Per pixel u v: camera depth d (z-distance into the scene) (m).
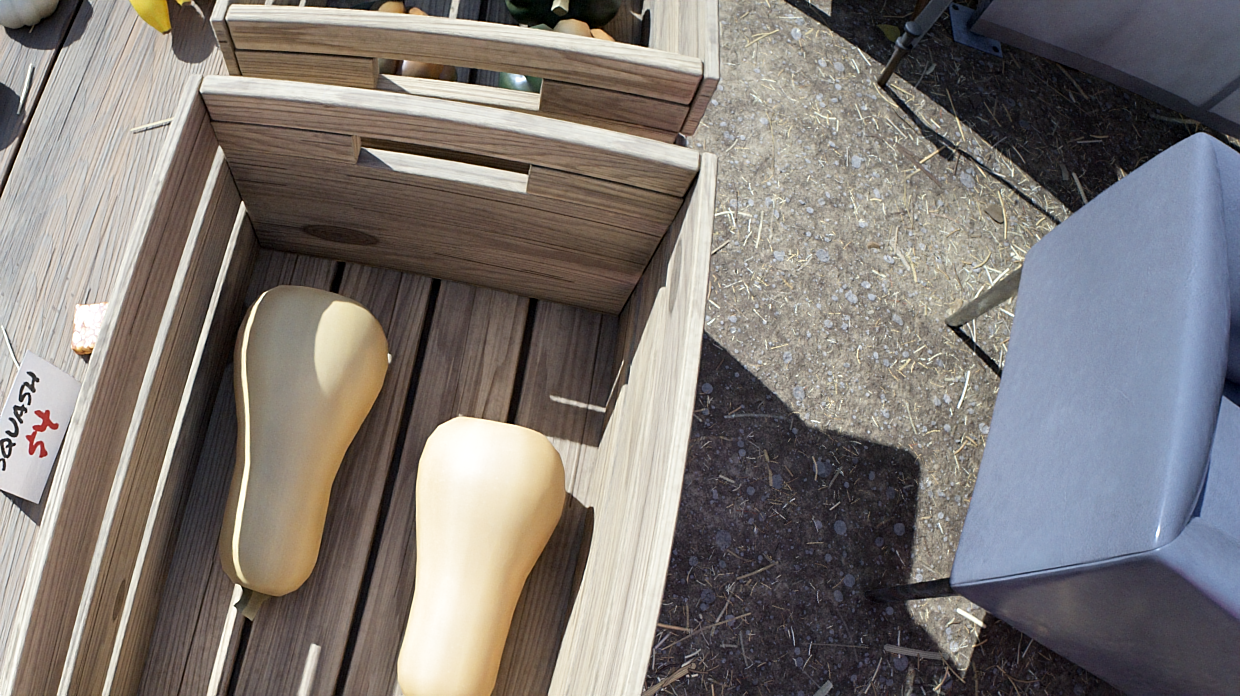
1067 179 1.338
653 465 0.393
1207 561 0.608
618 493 0.468
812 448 1.386
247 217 0.590
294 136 0.466
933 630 1.291
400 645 0.577
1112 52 1.251
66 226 0.693
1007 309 1.339
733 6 1.543
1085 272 0.872
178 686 0.600
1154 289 0.712
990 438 1.041
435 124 0.417
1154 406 0.674
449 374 0.600
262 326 0.522
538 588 0.566
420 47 0.436
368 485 0.598
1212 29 1.046
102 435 0.443
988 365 1.334
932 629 1.292
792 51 1.503
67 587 0.444
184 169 0.456
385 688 0.575
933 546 1.313
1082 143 1.342
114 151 0.697
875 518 1.344
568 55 0.409
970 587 0.984
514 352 0.594
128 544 0.520
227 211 0.545
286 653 0.590
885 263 1.404
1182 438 0.629
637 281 0.521
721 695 1.355
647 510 0.387
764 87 1.503
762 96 1.501
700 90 0.403
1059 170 1.347
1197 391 0.630
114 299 0.427
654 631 0.355
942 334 1.362
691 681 1.369
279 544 0.534
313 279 0.630
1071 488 0.793
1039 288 0.997
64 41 0.740
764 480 1.395
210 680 0.597
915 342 1.372
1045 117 1.368
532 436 0.492
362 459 0.602
